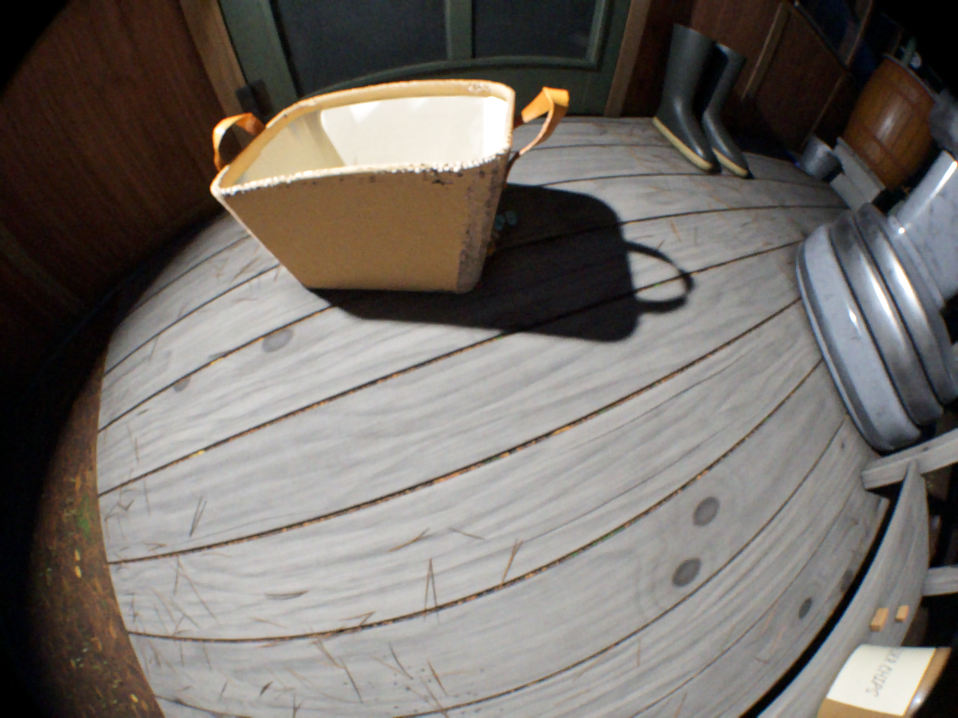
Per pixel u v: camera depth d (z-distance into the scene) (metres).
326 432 0.364
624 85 0.596
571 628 0.277
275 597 0.281
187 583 0.269
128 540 0.275
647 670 0.245
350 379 0.390
